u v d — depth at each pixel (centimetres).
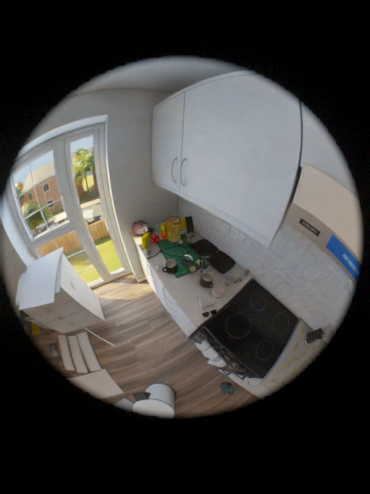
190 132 49.3
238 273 87.7
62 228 89.5
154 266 91.3
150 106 58.7
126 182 93.7
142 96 47.8
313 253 39.5
